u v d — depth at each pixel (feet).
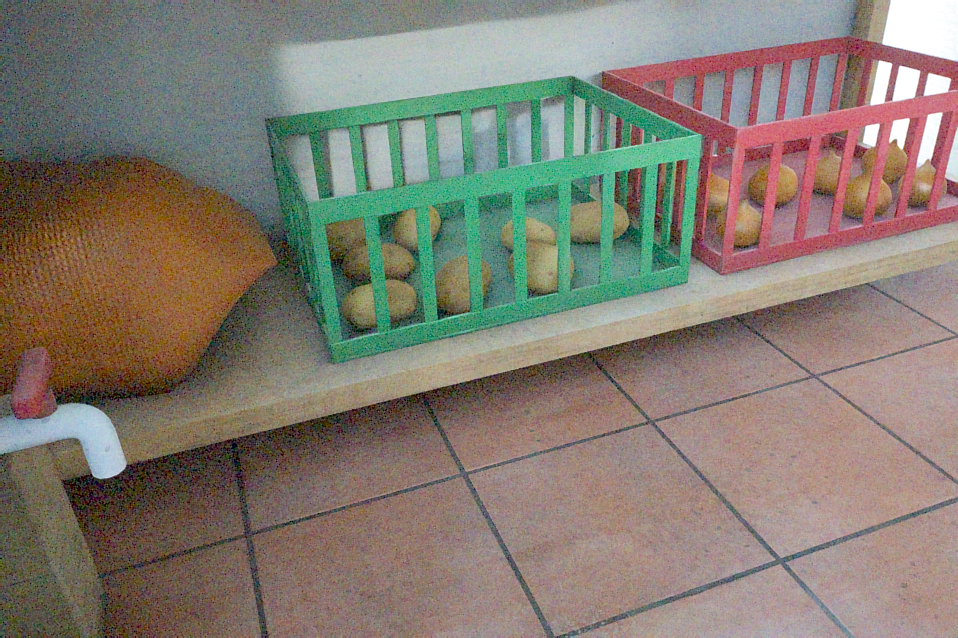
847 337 3.052
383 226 3.289
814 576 2.076
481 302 2.536
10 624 1.785
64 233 2.091
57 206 2.160
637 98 3.102
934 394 2.717
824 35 3.773
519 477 2.459
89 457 1.389
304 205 2.254
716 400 2.748
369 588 2.114
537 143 3.359
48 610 1.802
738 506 2.307
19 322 2.041
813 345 3.015
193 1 2.809
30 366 1.318
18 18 2.657
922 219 3.049
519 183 2.386
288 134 2.987
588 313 2.646
